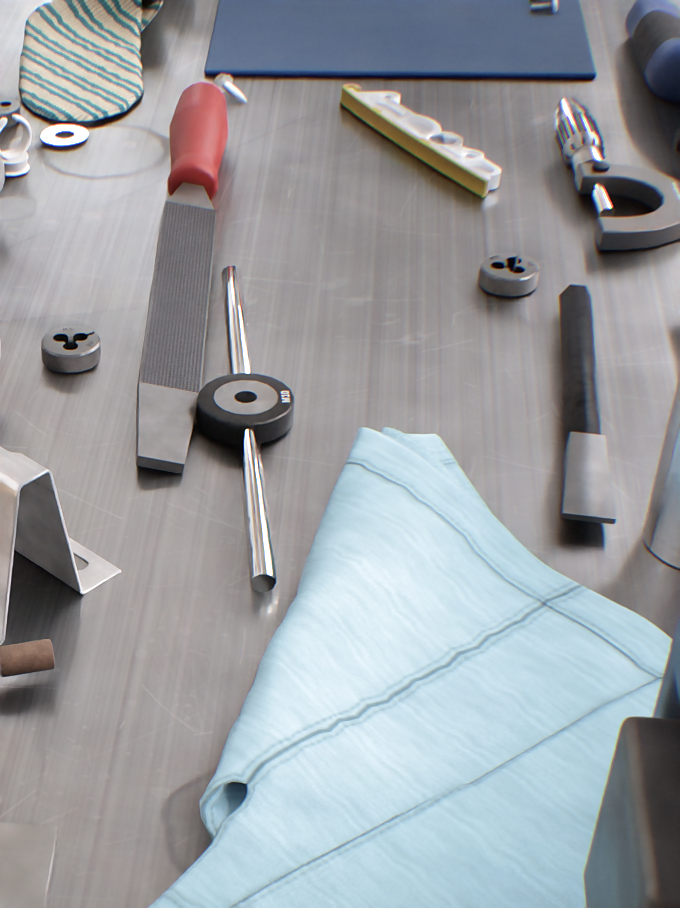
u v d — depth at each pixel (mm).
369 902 437
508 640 526
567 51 903
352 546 549
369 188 796
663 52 839
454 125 845
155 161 833
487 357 672
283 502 604
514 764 478
